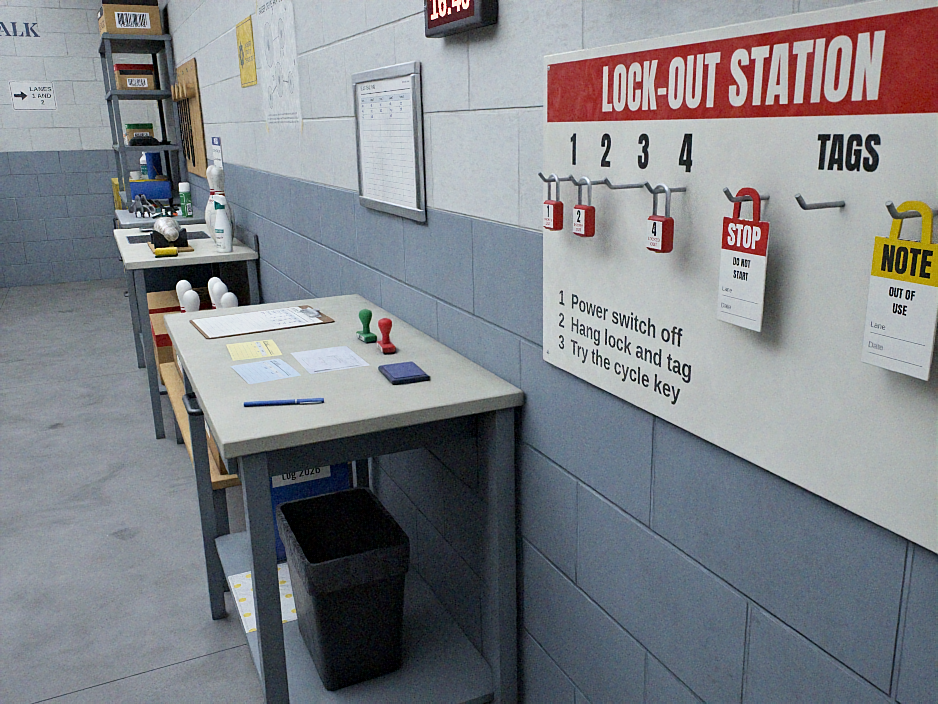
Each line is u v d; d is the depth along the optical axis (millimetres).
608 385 1248
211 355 1812
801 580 954
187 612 2480
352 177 2350
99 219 7904
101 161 7798
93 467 3562
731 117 941
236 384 1603
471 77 1565
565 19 1246
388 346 1782
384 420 1418
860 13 774
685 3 1004
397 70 1867
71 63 7517
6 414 4259
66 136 7632
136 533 2971
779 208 893
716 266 995
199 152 5202
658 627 1234
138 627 2414
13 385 4741
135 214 5231
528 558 1615
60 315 6503
